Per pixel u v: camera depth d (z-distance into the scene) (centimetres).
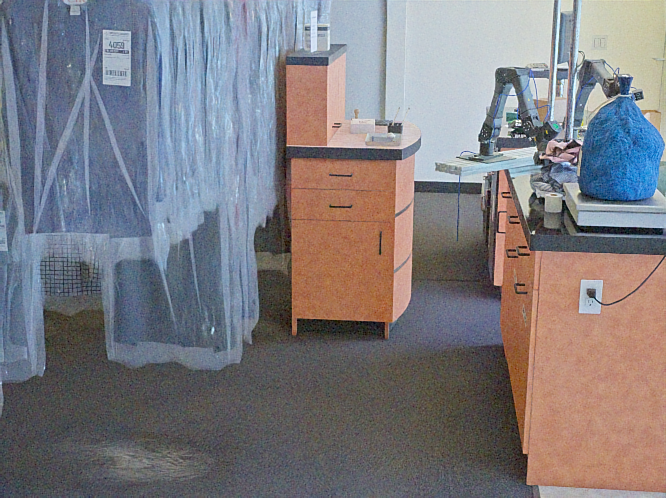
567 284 332.1
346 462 367.4
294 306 490.7
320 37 492.9
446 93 805.7
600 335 335.5
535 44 788.8
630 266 328.4
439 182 824.4
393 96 805.8
